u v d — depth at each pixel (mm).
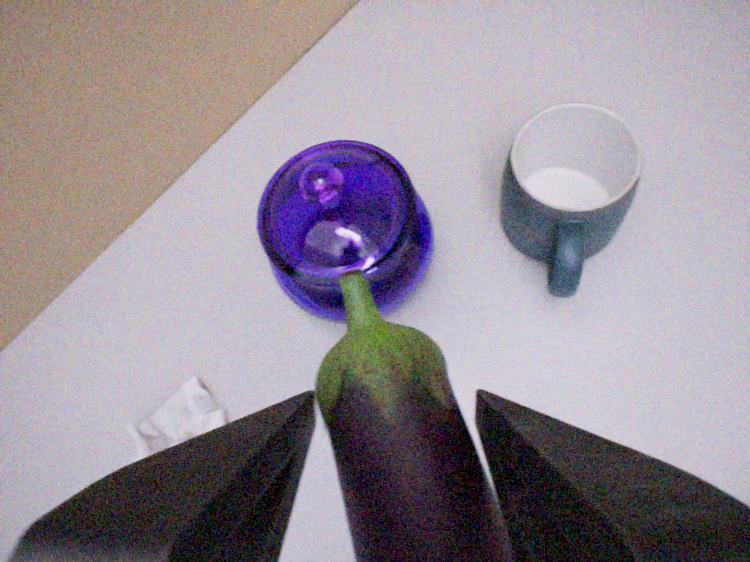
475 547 118
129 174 503
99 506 76
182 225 529
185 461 93
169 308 500
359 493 123
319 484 425
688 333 416
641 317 426
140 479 85
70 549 68
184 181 546
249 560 106
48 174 444
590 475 85
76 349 502
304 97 557
